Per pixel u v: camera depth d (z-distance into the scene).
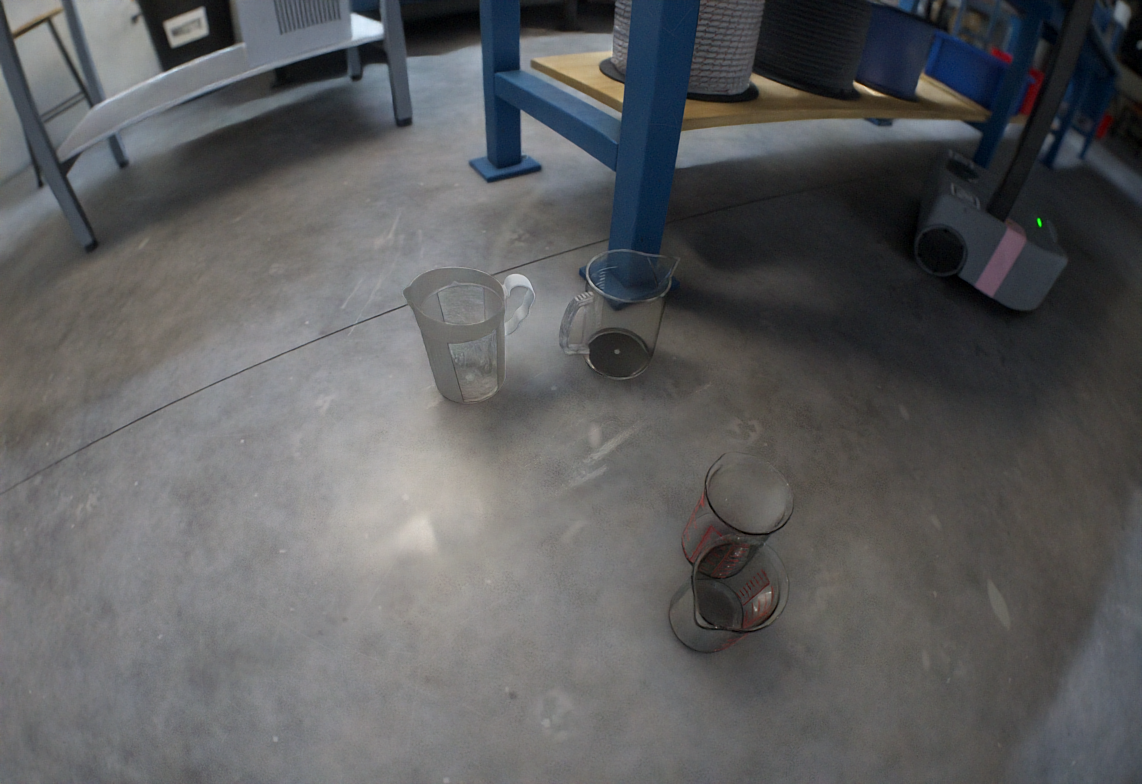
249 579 0.425
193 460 0.504
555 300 0.668
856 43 0.649
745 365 0.604
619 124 0.583
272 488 0.488
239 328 0.637
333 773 0.325
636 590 0.436
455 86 1.245
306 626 0.403
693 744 0.350
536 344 0.618
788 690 0.373
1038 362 0.638
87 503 0.457
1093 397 0.593
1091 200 1.366
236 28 1.619
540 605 0.427
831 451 0.527
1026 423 0.554
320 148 1.004
